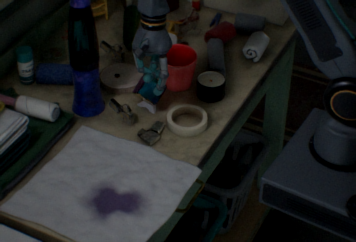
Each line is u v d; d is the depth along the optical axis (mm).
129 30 2271
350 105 1671
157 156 1908
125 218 1752
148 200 1795
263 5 2358
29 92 2106
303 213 1738
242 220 2813
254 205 2872
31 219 1743
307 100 3534
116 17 2398
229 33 2265
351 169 1769
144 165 1886
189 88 2125
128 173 1861
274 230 2931
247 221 2810
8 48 2161
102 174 1857
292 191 1721
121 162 1890
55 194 1807
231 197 2544
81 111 2019
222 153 2162
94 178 1847
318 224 1732
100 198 1799
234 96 2099
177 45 2119
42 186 1823
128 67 2167
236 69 2194
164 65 1825
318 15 1601
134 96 2096
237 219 2817
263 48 2209
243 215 2832
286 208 1759
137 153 1917
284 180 1743
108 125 2002
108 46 2222
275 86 2618
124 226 1730
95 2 2399
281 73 2575
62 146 1938
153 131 1963
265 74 2190
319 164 1784
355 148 1733
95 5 2338
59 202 1787
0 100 1969
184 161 1900
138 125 2003
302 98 3545
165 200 1791
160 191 1815
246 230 2776
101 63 2211
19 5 2143
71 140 1950
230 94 2106
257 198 2899
